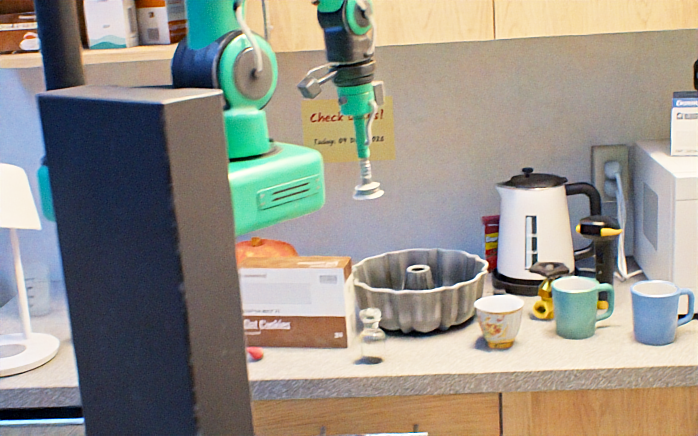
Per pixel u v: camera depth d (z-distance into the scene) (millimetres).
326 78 1408
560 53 2097
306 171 1254
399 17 1781
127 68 2158
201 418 1145
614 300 1777
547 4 1761
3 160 2228
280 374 1670
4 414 1737
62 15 1252
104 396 1262
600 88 2111
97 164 1150
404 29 1786
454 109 2140
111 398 1252
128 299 1174
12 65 1845
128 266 1157
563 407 1683
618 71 2100
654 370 1614
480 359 1679
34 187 2241
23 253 2283
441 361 1681
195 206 1100
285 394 1663
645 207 1980
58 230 1241
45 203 1302
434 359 1692
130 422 1235
